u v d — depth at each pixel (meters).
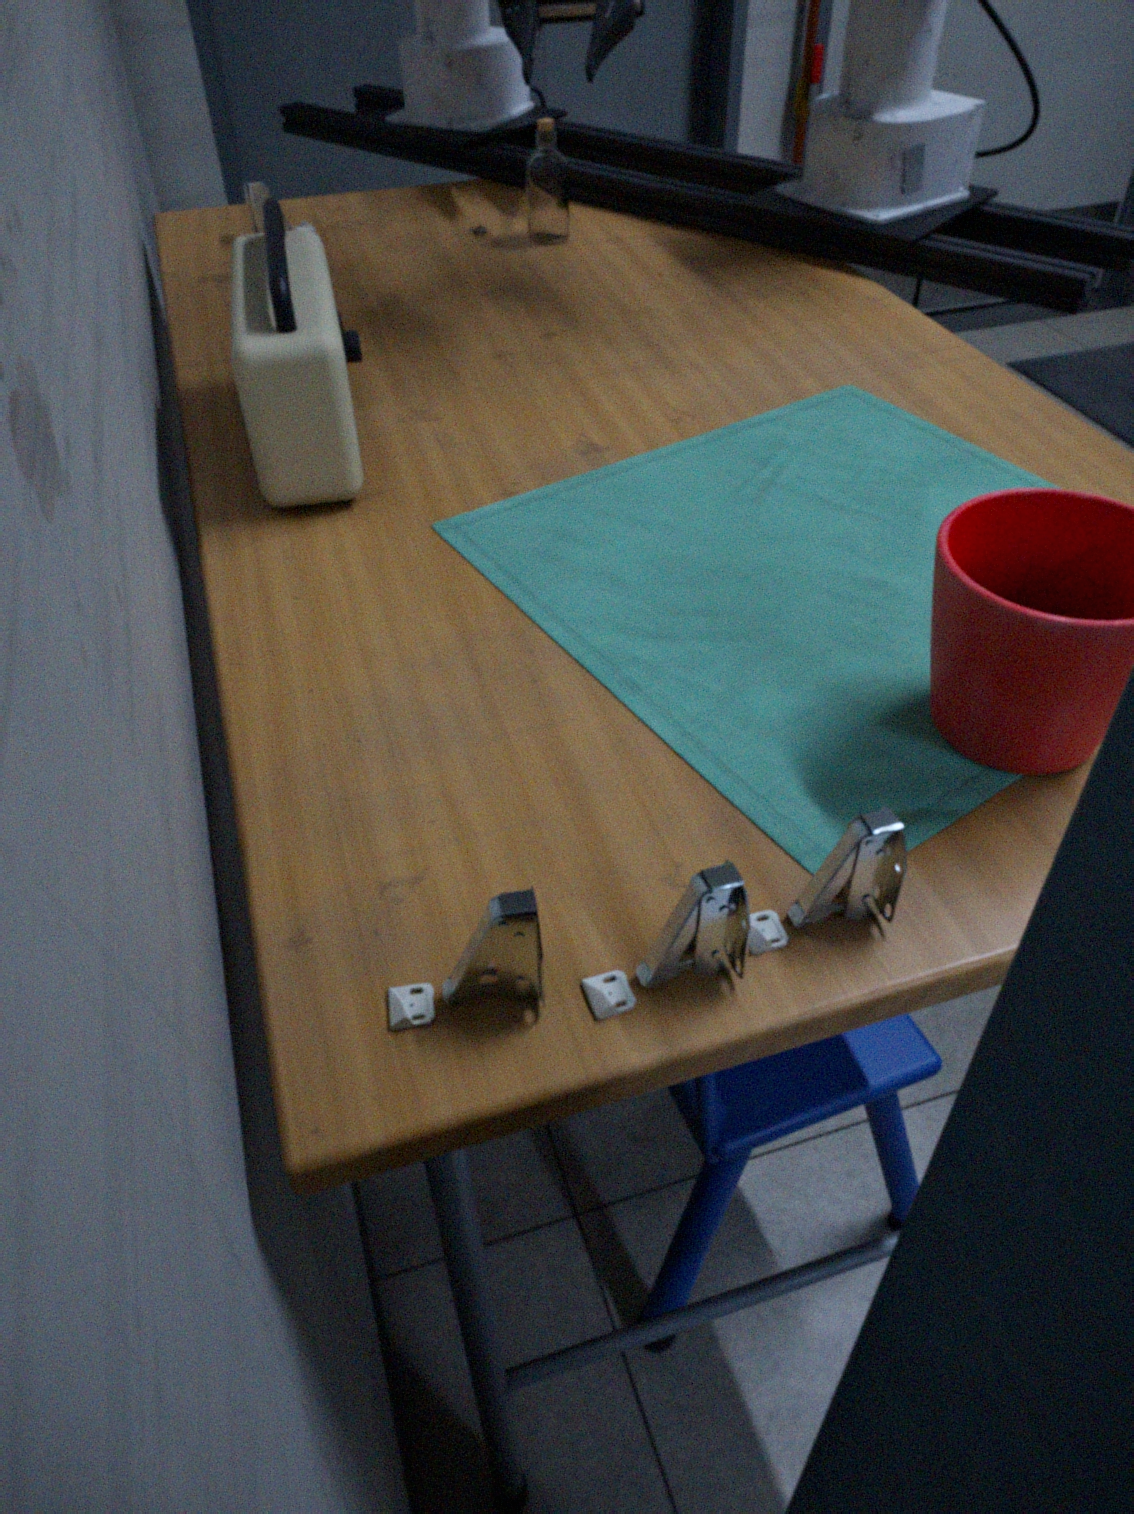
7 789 0.208
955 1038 1.235
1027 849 0.472
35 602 0.268
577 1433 0.950
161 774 0.411
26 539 0.274
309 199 1.170
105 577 0.386
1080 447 0.738
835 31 2.284
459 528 0.670
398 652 0.580
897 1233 0.857
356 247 1.055
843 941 0.437
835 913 0.447
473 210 1.135
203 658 0.716
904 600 0.608
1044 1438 0.202
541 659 0.574
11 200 0.370
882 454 0.733
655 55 2.207
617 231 1.080
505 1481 0.866
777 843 0.475
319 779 0.510
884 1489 0.290
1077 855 0.156
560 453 0.742
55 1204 0.181
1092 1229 0.173
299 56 2.022
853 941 0.437
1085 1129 0.169
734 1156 0.853
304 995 0.421
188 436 0.768
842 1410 0.308
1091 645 0.434
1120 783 0.145
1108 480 0.705
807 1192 1.106
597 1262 1.057
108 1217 0.210
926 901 0.451
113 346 0.597
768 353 0.859
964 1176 0.210
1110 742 0.145
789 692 0.551
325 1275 0.591
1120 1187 0.164
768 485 0.704
